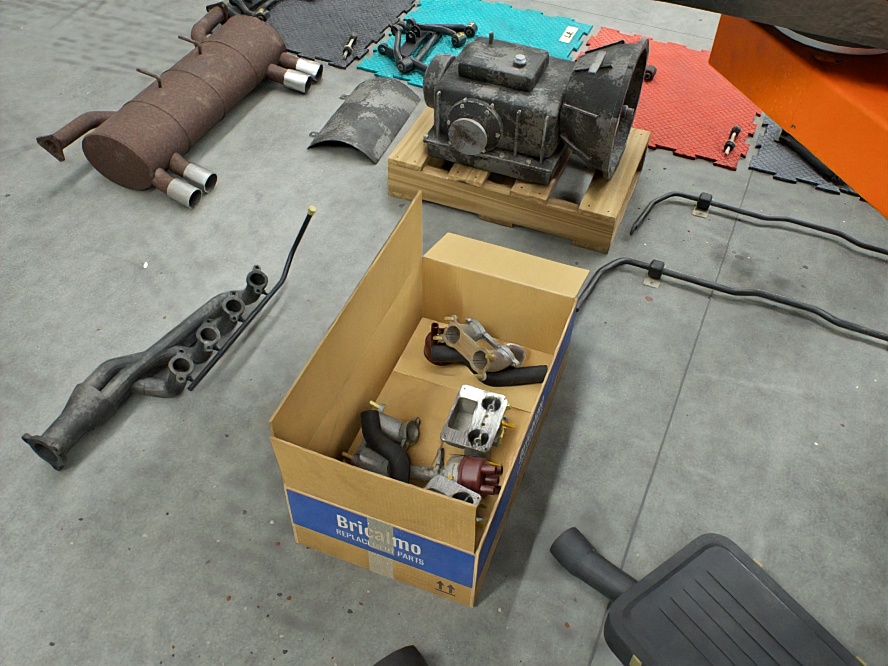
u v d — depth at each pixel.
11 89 2.691
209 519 1.671
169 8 3.059
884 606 1.568
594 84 2.001
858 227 2.291
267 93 2.694
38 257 2.171
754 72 0.689
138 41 2.901
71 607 1.547
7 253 2.179
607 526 1.672
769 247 2.232
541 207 2.180
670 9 3.101
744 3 0.568
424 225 2.274
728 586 1.508
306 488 1.463
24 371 1.918
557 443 1.804
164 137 2.315
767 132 2.567
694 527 1.673
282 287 2.109
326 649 1.501
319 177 2.408
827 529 1.674
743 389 1.909
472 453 1.706
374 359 1.774
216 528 1.658
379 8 3.058
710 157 2.478
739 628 1.457
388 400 1.869
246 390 1.889
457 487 1.627
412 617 1.542
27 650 1.493
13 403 1.857
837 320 2.016
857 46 0.612
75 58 2.821
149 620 1.532
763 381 1.925
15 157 2.453
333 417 1.630
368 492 1.374
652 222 2.294
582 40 2.943
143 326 2.015
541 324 1.903
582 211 2.137
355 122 2.497
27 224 2.256
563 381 1.918
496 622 1.538
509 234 2.254
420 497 1.316
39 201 2.321
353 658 1.491
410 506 1.357
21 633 1.513
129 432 1.809
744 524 1.679
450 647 1.506
